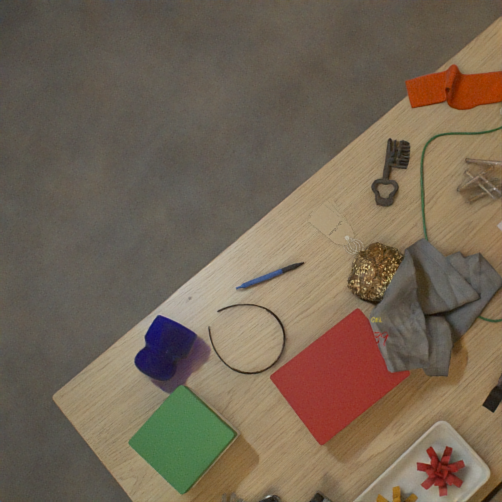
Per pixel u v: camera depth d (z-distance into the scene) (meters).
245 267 1.314
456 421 1.247
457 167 1.359
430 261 1.302
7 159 2.299
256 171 2.287
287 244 1.324
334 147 2.306
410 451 1.231
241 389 1.261
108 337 2.162
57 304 2.186
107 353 1.277
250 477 1.226
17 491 2.056
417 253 1.316
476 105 1.387
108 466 1.231
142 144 2.310
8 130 2.323
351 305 1.297
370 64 2.376
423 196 1.342
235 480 1.225
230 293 1.302
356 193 1.347
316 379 1.196
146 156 2.300
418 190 1.349
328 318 1.291
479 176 1.290
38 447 2.085
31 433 2.095
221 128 2.323
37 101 2.347
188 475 1.141
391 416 1.250
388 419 1.248
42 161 2.297
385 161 1.354
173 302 1.299
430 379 1.265
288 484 1.223
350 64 2.377
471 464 1.228
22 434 2.094
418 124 1.381
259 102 2.345
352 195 1.347
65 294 2.193
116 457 1.234
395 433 1.243
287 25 2.412
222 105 2.342
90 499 2.051
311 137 2.315
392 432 1.243
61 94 2.353
